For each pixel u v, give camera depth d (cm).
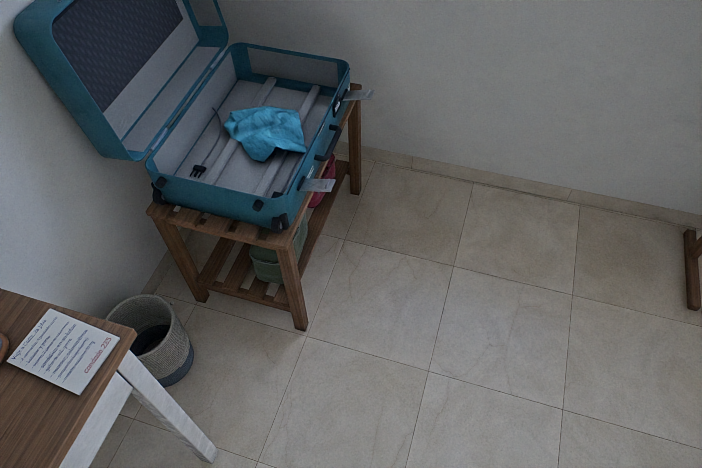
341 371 163.9
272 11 173.9
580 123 171.6
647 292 176.8
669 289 177.2
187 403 159.4
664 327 169.3
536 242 189.7
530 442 150.1
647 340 166.9
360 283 181.9
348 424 154.5
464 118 184.4
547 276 181.4
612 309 173.5
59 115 123.6
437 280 181.8
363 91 149.5
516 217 196.5
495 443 150.2
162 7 143.7
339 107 149.0
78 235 139.2
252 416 156.6
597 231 191.7
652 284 178.5
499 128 183.2
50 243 130.3
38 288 130.0
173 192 134.7
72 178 132.3
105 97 129.7
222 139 153.1
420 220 196.9
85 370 85.4
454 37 161.2
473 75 169.7
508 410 155.5
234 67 164.8
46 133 121.2
